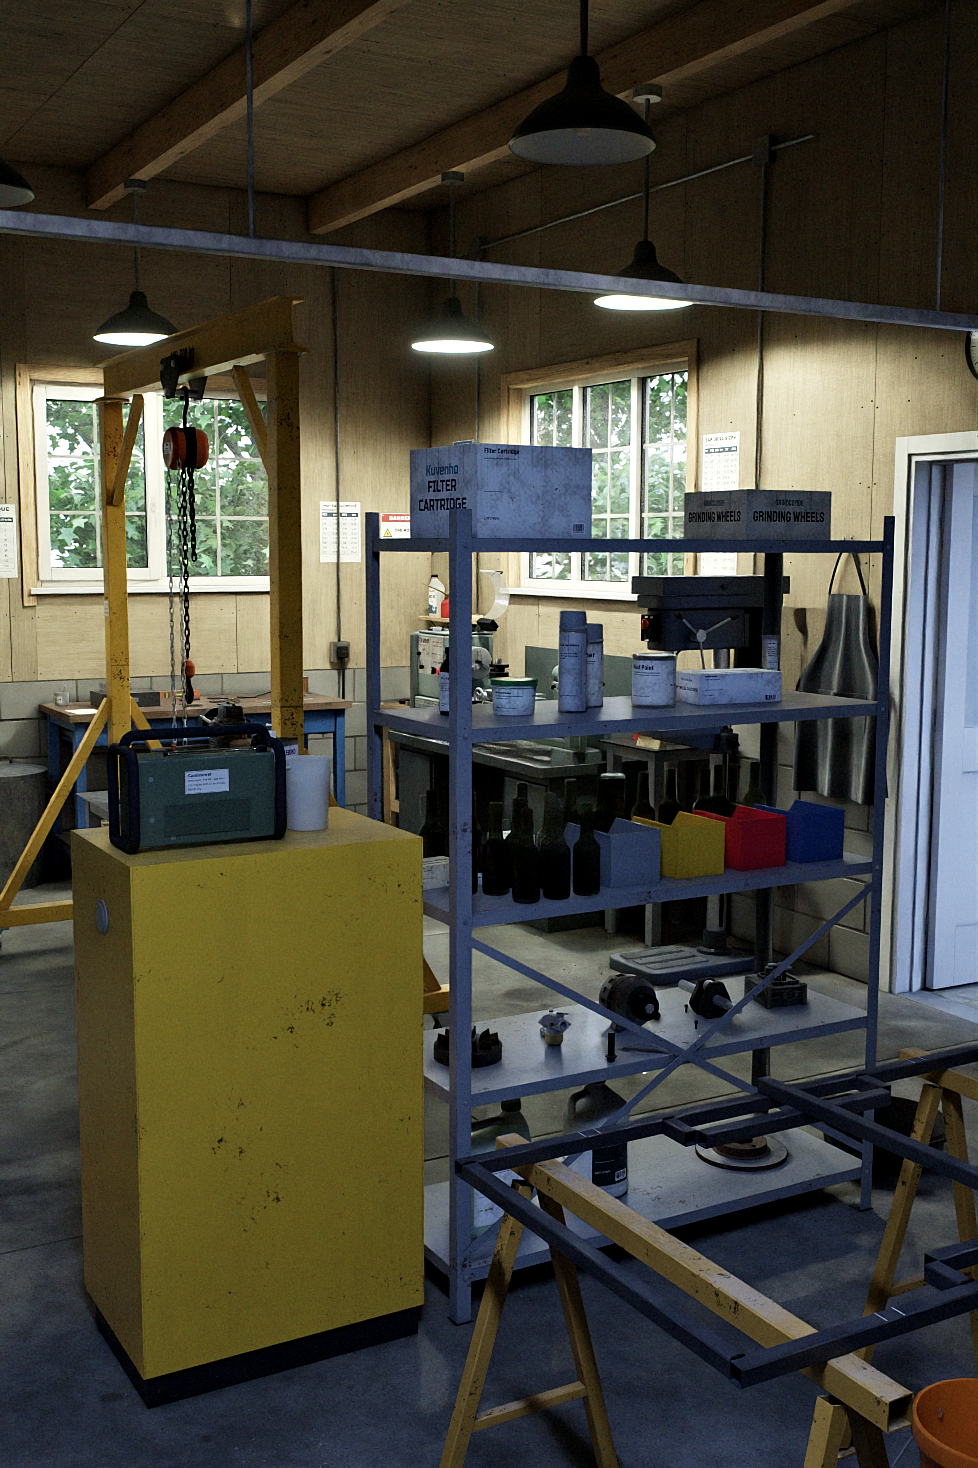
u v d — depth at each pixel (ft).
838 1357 6.013
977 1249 6.780
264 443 15.950
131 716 21.410
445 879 11.611
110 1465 9.356
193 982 9.760
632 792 22.730
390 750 28.811
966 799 19.376
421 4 17.722
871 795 19.256
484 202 27.019
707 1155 13.056
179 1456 9.451
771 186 20.431
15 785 24.529
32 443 25.875
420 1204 10.786
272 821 10.281
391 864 10.377
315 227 27.351
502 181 26.312
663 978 19.622
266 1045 10.061
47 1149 14.240
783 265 20.316
